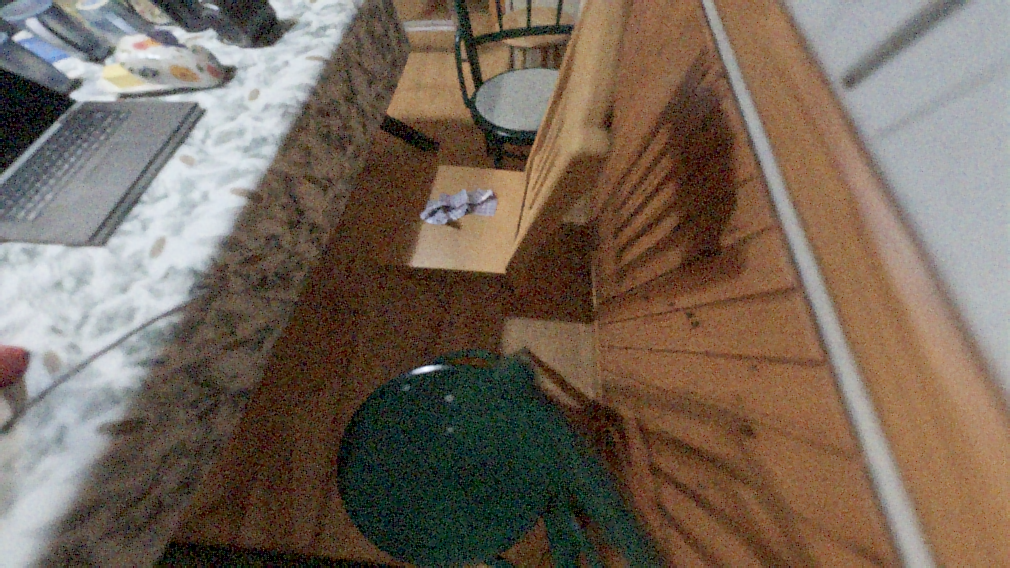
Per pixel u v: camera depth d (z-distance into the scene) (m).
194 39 0.602
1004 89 0.151
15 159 0.461
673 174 0.507
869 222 0.215
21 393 0.327
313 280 1.178
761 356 0.306
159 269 0.378
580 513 0.804
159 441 0.353
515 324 1.054
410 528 0.482
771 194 0.316
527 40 1.009
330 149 0.585
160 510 0.368
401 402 0.561
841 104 0.250
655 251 0.563
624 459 0.672
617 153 0.830
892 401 0.197
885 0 0.205
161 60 0.476
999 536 0.151
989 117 0.156
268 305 0.487
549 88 0.862
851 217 0.227
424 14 1.907
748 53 0.343
